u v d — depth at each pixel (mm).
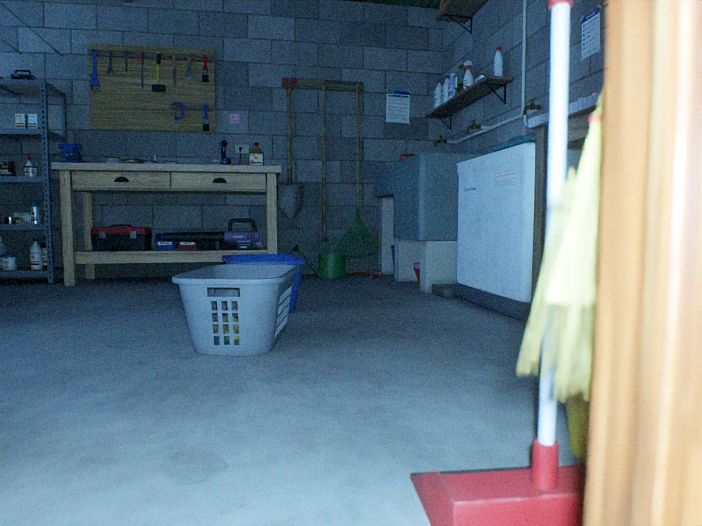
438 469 885
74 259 3477
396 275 3819
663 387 212
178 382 1371
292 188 4178
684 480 214
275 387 1334
